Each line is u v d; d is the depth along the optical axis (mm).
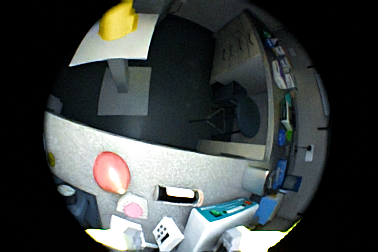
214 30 1326
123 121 972
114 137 193
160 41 1107
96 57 233
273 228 390
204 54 1380
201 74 1344
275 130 475
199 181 271
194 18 1127
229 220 197
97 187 165
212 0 673
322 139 383
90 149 166
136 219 196
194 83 1298
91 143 168
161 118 1134
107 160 136
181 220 247
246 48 752
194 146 1285
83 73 719
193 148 1279
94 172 123
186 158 257
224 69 1035
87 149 163
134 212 182
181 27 1231
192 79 1288
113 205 176
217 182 297
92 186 159
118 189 129
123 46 275
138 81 1015
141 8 569
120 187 131
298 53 550
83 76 725
